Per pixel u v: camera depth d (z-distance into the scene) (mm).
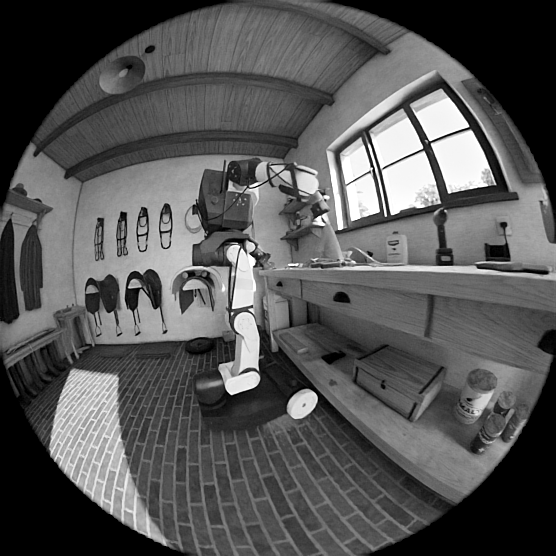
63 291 1113
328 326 1767
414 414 409
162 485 258
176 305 2026
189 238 2028
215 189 716
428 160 609
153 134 1191
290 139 1816
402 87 385
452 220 527
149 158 1613
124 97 407
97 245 1531
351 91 776
